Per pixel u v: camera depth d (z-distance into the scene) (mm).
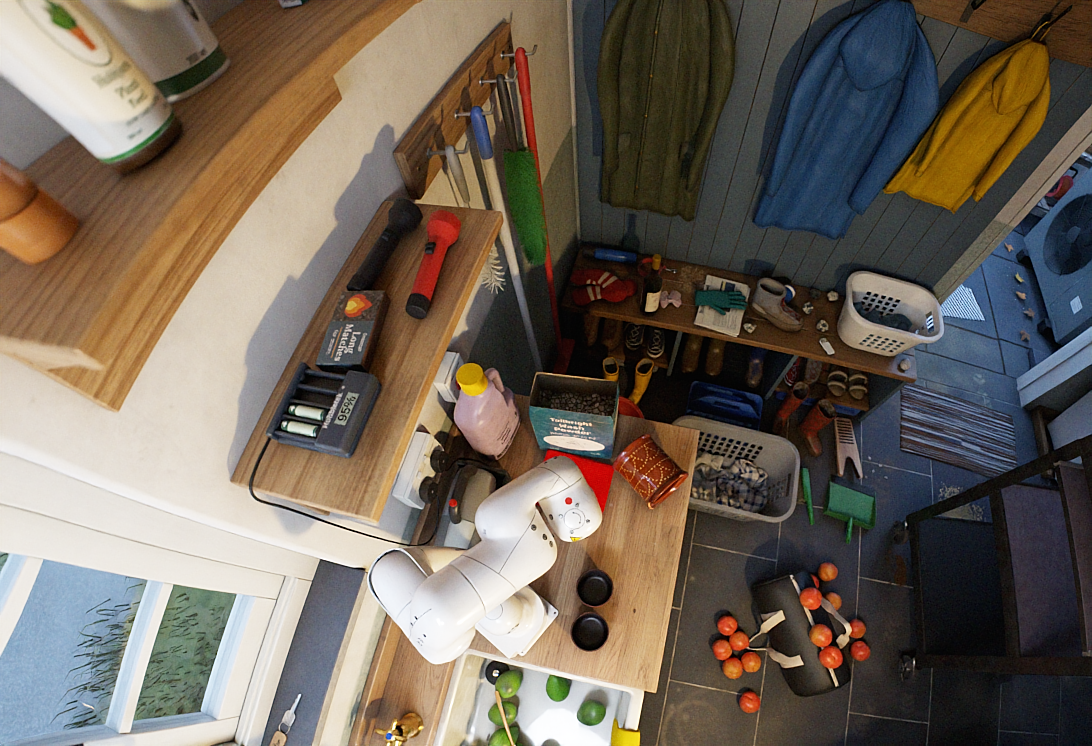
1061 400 2076
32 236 161
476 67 712
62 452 271
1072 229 2161
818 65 976
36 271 169
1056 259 2547
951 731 1688
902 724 1705
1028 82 836
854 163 1267
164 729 493
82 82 151
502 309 1242
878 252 1627
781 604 1673
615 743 943
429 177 688
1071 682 1733
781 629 1669
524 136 1073
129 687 443
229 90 221
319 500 458
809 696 1592
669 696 1755
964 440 2152
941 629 1655
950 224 1413
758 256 1809
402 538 938
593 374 2256
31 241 162
